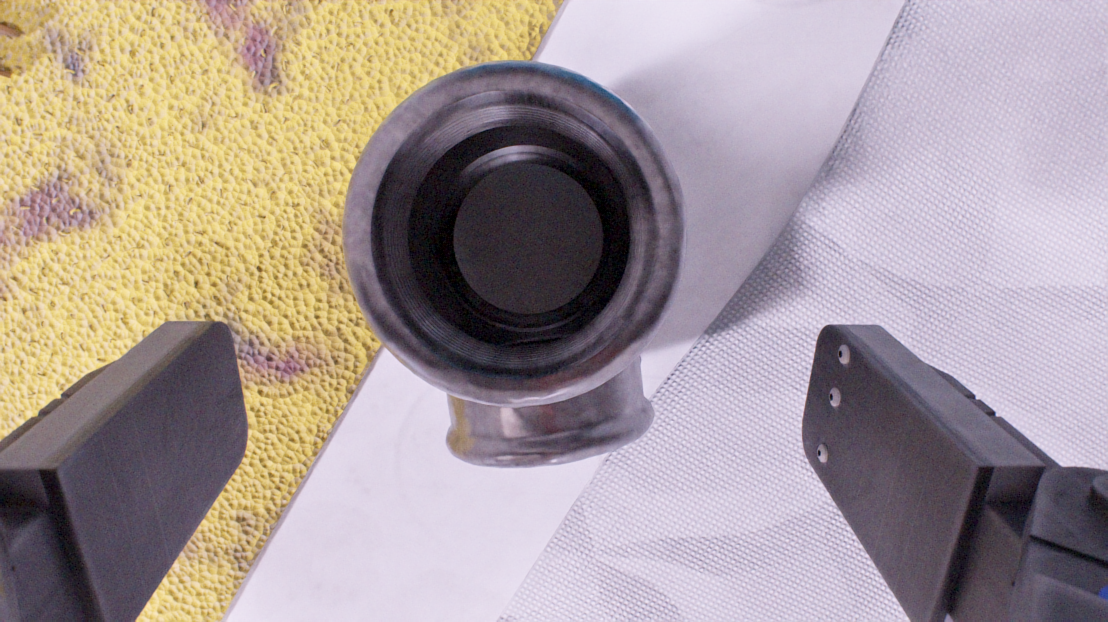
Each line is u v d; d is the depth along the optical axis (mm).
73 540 62
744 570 187
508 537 188
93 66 177
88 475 63
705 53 178
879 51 178
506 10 175
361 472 186
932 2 176
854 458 87
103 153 178
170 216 180
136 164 178
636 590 187
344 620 190
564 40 178
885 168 179
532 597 188
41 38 176
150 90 177
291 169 178
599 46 178
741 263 182
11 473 59
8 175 179
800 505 186
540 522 188
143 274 181
